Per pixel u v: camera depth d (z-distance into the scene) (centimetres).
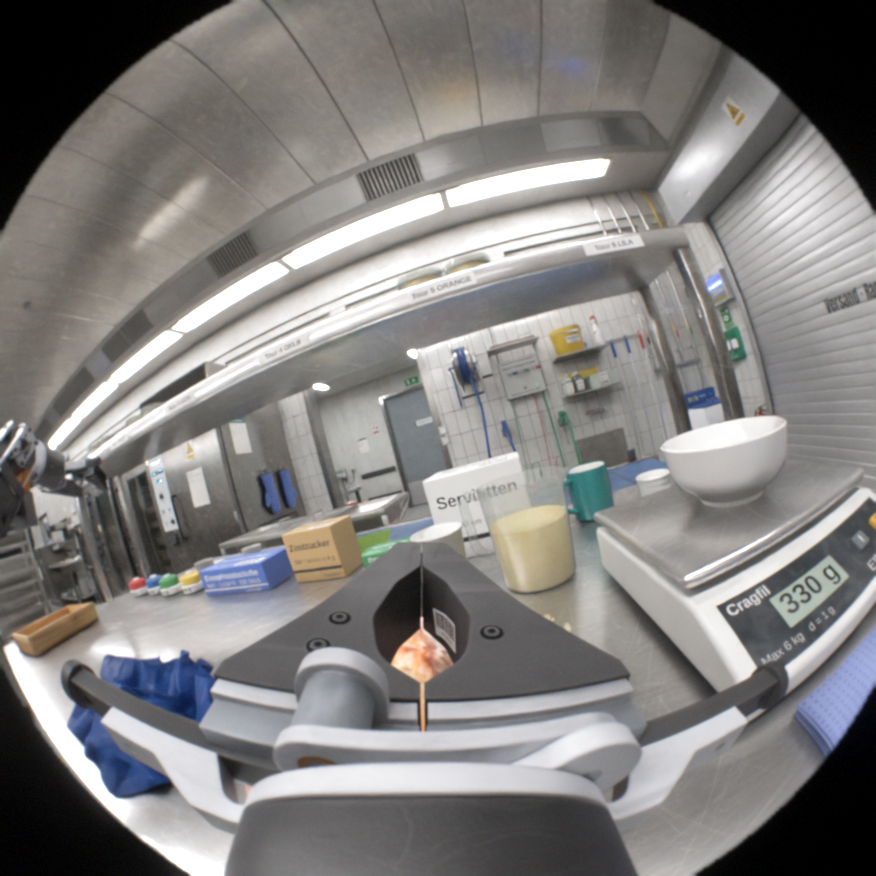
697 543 22.0
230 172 166.4
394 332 61.7
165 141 109.5
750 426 28.9
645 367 279.2
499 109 175.6
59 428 340.1
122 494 94.8
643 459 111.9
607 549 35.6
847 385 112.1
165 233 188.9
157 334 283.2
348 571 67.9
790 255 127.3
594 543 49.1
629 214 263.8
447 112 173.5
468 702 5.4
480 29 99.5
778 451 21.0
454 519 60.3
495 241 287.0
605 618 29.8
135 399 369.8
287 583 70.7
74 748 10.3
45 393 272.2
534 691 5.5
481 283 51.1
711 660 15.3
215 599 67.3
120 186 118.1
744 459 21.9
